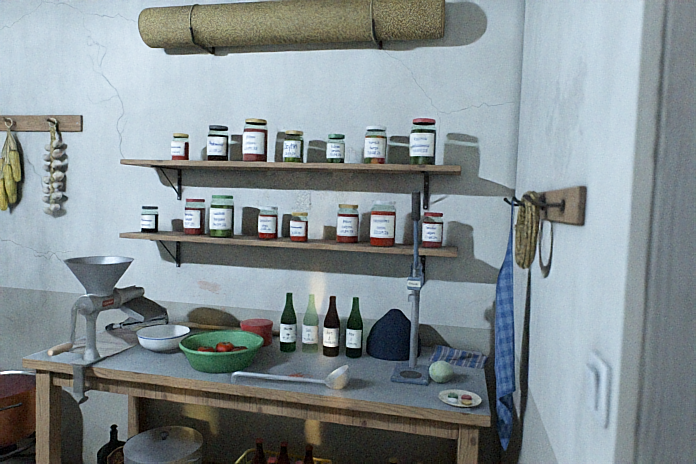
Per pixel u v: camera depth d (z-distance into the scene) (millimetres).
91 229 2451
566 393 951
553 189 1183
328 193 2180
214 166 2052
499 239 2032
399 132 2101
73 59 2431
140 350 1923
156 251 2378
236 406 1662
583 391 829
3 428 2089
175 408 2392
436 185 2078
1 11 2509
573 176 978
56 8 2439
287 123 2207
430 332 2110
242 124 2254
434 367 1667
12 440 2121
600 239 772
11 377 2376
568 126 1044
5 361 2599
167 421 2405
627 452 591
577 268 910
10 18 2499
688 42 536
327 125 2168
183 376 1663
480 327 2064
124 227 2410
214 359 1667
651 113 566
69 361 1770
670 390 555
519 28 1980
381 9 1906
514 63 1990
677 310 550
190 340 1837
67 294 2498
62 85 2451
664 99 545
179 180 2324
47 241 2510
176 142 2105
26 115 2484
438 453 2125
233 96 2257
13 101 2517
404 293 2127
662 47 550
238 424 2324
